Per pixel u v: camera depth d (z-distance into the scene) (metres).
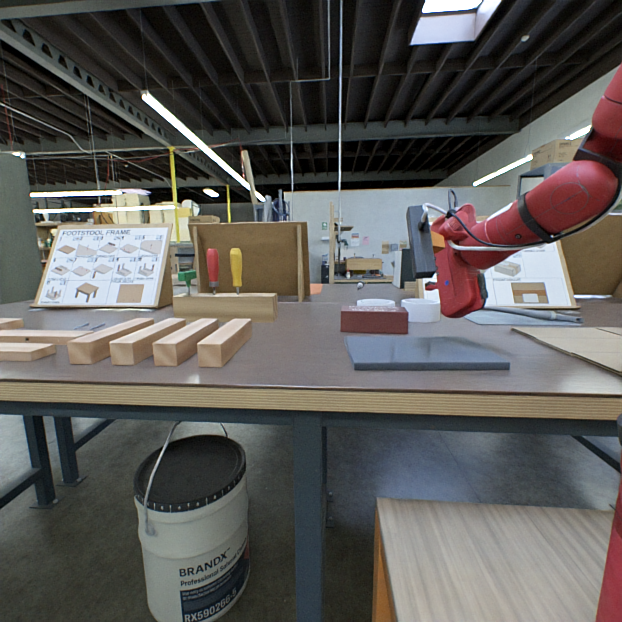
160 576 0.868
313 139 10.032
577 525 0.434
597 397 0.403
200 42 6.173
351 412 0.483
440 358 0.504
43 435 1.313
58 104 8.009
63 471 1.452
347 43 6.258
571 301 0.943
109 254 1.132
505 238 0.470
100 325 0.817
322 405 0.437
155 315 0.963
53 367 0.520
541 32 6.021
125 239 1.147
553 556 0.390
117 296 1.076
